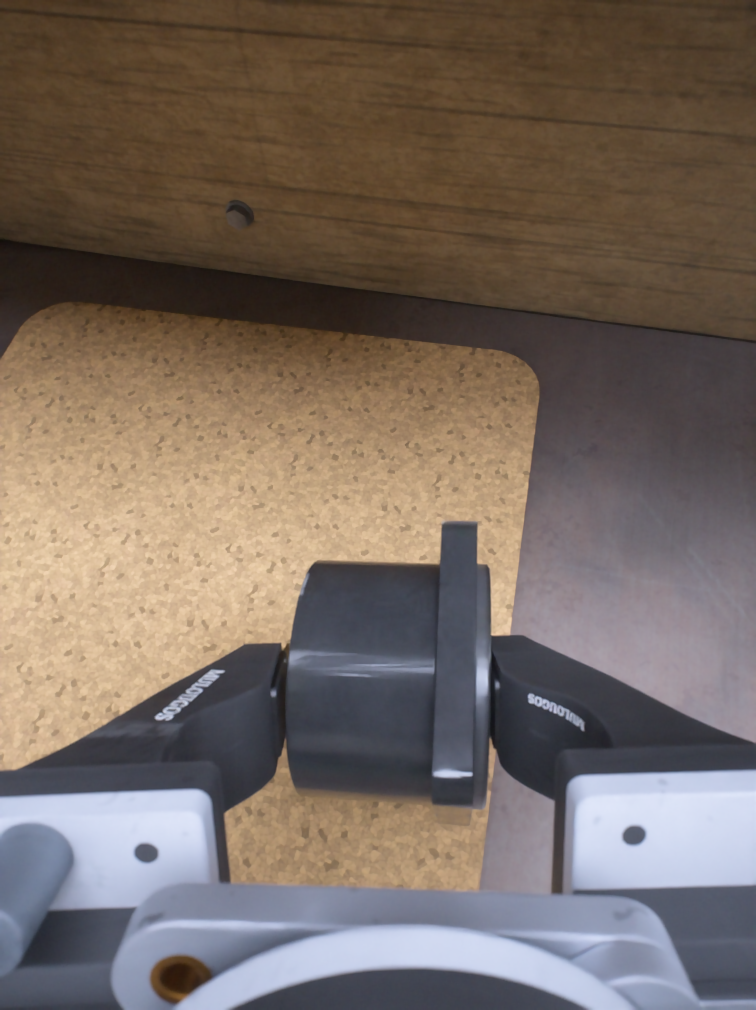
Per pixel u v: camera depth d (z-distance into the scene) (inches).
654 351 13.81
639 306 13.67
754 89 10.10
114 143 13.39
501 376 13.54
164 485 12.68
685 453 12.60
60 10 11.52
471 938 2.42
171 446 13.10
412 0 10.16
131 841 3.37
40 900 3.07
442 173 12.29
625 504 12.15
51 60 12.29
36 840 3.24
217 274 15.50
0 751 10.48
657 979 2.54
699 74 10.10
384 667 5.84
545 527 12.01
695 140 10.86
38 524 12.40
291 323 14.66
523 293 14.06
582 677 5.42
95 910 3.45
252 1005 2.28
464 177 12.26
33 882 3.07
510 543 11.76
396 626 5.98
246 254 14.92
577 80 10.53
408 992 2.20
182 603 11.52
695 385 13.34
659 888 3.48
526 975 2.34
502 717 5.65
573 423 13.05
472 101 11.14
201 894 2.78
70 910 3.46
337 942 2.40
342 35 10.78
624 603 11.26
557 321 14.32
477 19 10.17
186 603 11.51
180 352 14.26
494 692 5.69
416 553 11.76
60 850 3.29
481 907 2.80
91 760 4.45
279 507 12.33
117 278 15.59
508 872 9.46
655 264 12.82
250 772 5.49
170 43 11.52
